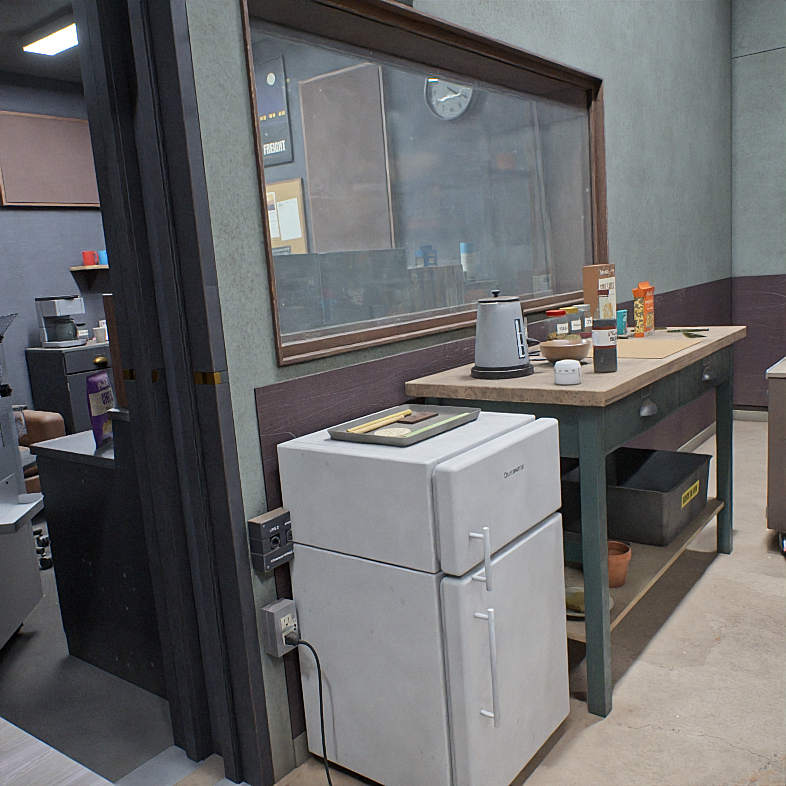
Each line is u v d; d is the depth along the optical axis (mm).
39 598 2824
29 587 2740
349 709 1806
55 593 3153
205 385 1692
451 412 1956
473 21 2432
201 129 1612
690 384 2503
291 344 1886
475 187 3819
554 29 2882
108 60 1684
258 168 1734
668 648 2356
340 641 1782
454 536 1521
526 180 3646
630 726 1988
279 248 4687
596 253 3355
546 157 3447
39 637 2764
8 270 4798
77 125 5061
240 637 1782
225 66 1655
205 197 1627
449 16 2324
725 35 4712
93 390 2343
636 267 3672
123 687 2376
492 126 3703
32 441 4159
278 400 1818
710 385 2692
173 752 2021
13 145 4734
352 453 1654
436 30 2316
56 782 727
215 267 1660
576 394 1868
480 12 2463
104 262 5155
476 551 1575
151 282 1796
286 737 1896
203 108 1613
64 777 734
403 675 1677
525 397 1956
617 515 2655
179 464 1873
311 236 4547
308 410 1902
